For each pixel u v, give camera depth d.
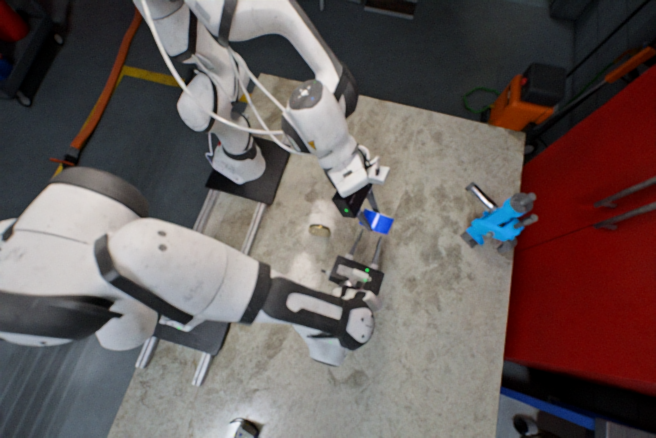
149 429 0.832
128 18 2.381
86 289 0.257
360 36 2.328
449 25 2.361
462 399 0.854
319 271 0.959
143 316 0.541
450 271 0.959
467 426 0.835
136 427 0.834
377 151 1.084
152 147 2.046
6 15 1.978
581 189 1.097
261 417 0.841
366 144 1.092
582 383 1.498
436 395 0.857
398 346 0.894
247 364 0.880
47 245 0.249
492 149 1.087
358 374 0.873
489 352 0.890
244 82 0.711
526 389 1.619
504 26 2.358
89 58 2.266
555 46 2.300
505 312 0.923
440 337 0.902
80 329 0.263
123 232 0.256
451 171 1.061
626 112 0.988
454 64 2.250
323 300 0.381
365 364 0.880
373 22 2.370
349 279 0.561
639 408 1.219
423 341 0.899
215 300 0.304
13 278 0.235
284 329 0.908
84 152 2.035
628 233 0.871
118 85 2.194
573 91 2.165
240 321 0.338
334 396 0.856
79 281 0.255
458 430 0.832
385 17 2.385
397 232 0.996
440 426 0.835
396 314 0.921
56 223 0.256
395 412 0.844
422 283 0.948
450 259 0.970
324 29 2.349
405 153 1.082
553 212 1.215
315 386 0.863
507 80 2.208
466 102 2.128
